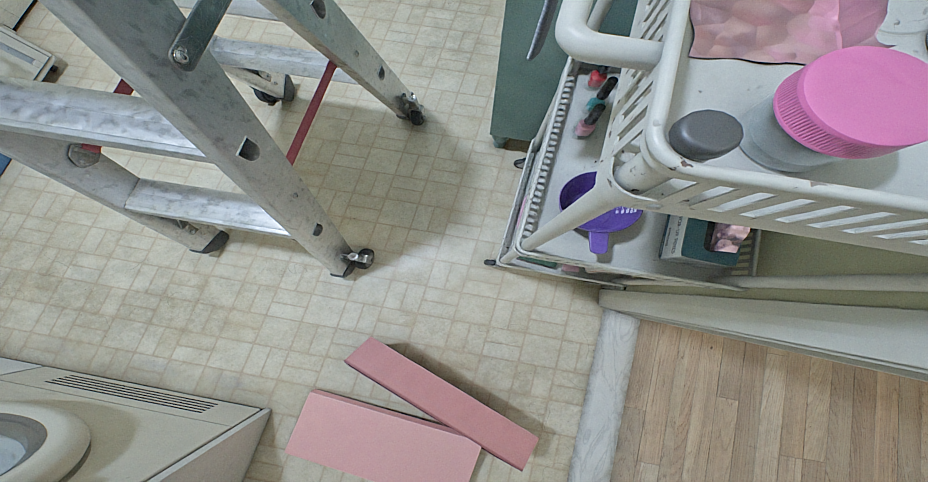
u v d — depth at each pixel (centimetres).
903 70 12.0
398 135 97.9
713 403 81.8
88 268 89.7
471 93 100.9
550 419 81.1
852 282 27.6
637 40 11.6
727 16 16.5
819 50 16.2
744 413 81.2
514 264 76.0
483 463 79.1
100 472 51.5
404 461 74.7
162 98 30.0
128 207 63.1
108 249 90.9
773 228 14.4
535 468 78.8
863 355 28.2
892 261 29.0
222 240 89.1
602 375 82.9
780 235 40.8
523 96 67.0
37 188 94.8
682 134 9.6
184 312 87.1
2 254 90.7
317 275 89.1
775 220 13.4
